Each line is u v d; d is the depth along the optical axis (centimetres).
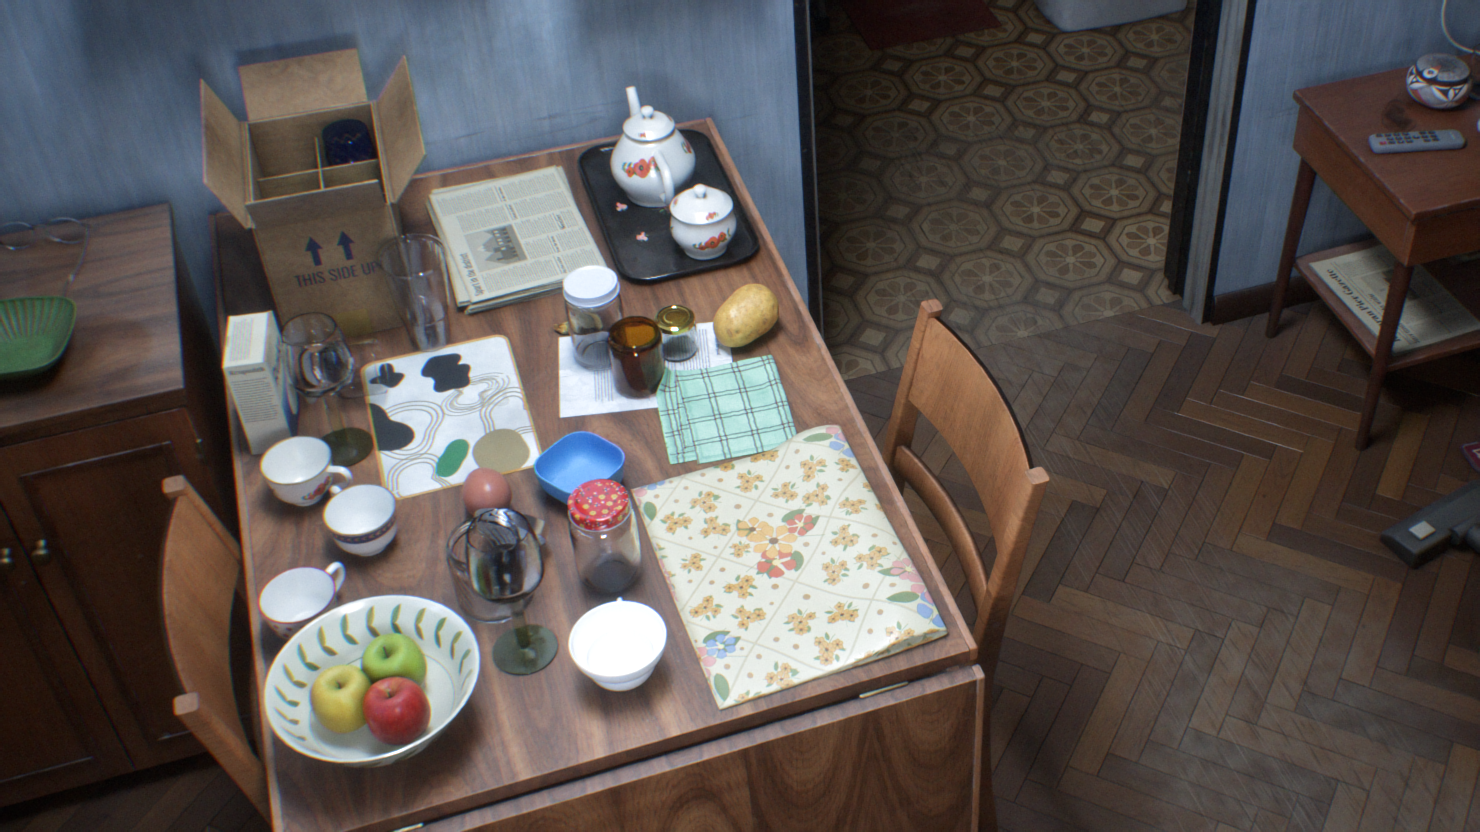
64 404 225.3
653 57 276.2
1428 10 330.7
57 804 271.6
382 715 182.8
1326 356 356.8
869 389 347.4
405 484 219.6
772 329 243.5
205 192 262.8
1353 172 312.3
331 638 193.1
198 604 201.4
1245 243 353.3
